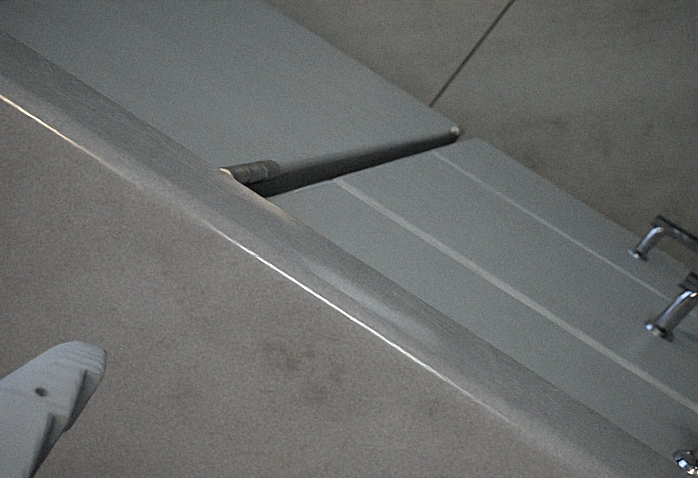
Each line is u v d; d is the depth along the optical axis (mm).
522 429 219
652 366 433
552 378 328
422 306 251
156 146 248
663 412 370
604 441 235
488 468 221
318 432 227
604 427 245
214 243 225
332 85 684
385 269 334
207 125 377
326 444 227
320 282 225
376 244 358
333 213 364
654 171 1030
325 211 360
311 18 1068
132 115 261
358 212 387
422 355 222
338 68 797
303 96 570
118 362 233
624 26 1014
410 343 223
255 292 225
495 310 368
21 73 240
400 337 223
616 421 325
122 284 230
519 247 519
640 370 416
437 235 431
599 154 1037
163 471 235
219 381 230
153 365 232
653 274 727
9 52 250
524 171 885
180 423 233
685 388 430
